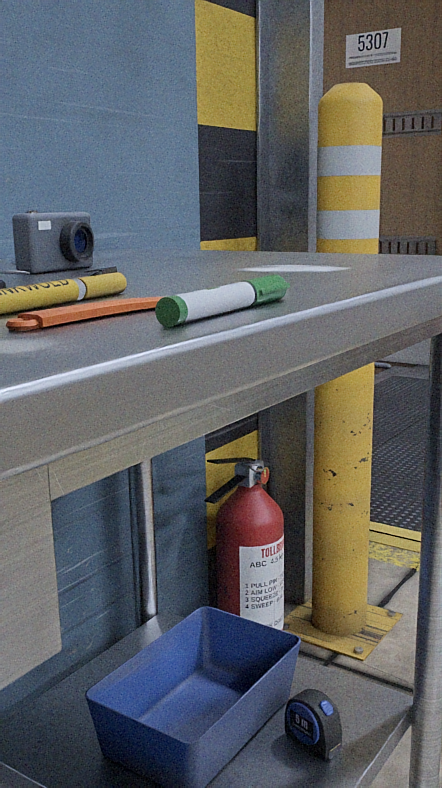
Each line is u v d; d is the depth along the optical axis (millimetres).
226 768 945
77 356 356
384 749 981
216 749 909
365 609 1608
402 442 2843
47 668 1204
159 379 375
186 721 1028
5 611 358
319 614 1600
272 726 1019
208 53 1346
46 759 966
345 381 1458
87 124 1132
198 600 1539
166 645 1078
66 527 1200
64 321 447
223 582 1458
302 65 1452
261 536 1410
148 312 496
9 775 915
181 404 392
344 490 1510
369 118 1350
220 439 1530
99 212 1175
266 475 1430
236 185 1467
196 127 1346
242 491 1434
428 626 996
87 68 1119
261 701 988
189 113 1325
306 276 715
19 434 305
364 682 1109
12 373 322
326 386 1476
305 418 1612
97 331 425
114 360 350
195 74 1326
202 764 887
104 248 1194
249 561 1419
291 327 477
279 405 1641
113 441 426
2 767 922
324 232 1413
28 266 781
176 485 1428
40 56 1046
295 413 1623
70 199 1123
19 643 368
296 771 938
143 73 1218
